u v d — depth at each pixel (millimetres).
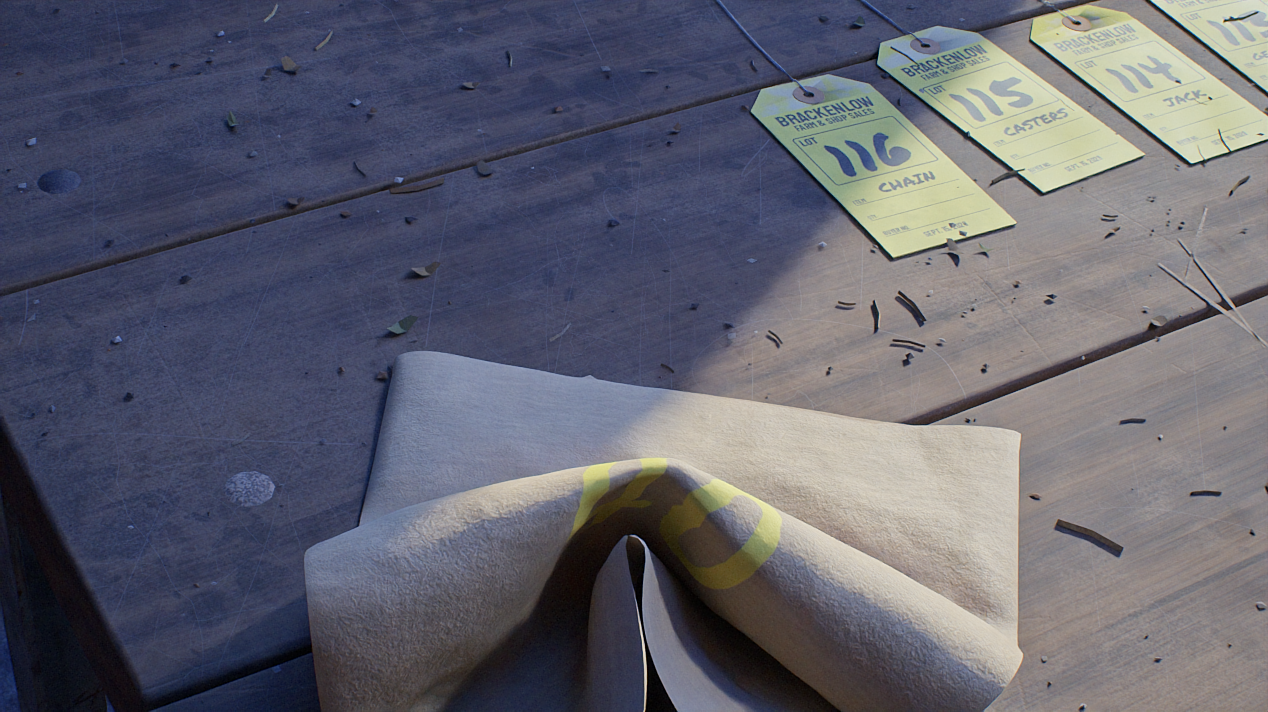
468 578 556
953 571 642
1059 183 837
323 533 653
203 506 658
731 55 895
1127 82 903
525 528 559
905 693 577
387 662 555
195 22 884
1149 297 784
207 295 741
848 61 903
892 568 595
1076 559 669
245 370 711
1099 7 954
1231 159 864
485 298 752
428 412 687
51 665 1125
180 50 866
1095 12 950
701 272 774
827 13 930
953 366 742
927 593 589
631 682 552
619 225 793
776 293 767
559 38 895
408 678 561
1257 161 865
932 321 761
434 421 683
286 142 819
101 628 619
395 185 808
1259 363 757
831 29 920
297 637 618
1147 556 673
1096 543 676
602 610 569
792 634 578
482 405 693
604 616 568
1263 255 811
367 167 810
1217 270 801
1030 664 632
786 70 890
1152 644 642
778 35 912
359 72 862
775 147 842
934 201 819
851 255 789
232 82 850
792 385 727
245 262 757
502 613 568
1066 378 741
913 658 575
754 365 734
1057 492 693
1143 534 681
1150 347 759
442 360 710
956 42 917
